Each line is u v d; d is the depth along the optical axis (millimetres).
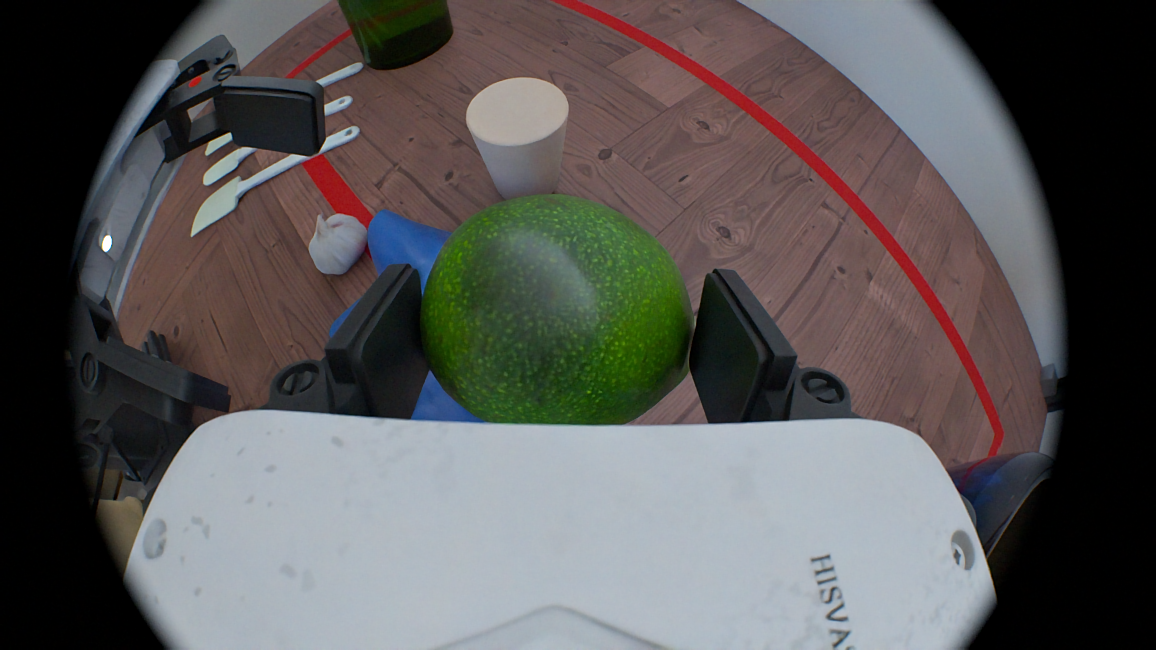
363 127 351
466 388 87
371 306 80
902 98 326
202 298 315
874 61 320
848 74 376
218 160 357
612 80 360
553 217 84
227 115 82
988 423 282
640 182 332
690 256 318
